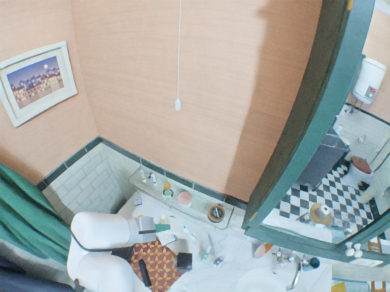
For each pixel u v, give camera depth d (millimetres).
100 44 507
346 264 568
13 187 372
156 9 359
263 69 342
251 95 390
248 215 450
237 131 466
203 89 441
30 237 403
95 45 521
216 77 405
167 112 546
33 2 305
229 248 737
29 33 353
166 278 594
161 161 725
